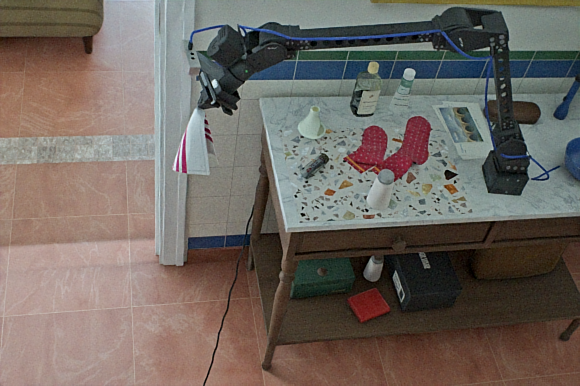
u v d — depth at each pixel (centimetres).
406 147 201.3
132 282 254.7
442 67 213.2
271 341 226.0
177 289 255.5
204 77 166.3
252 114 214.0
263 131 214.6
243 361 241.3
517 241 205.5
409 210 186.8
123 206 275.6
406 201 188.7
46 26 307.3
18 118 296.9
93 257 259.1
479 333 261.6
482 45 158.4
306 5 188.3
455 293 237.7
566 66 222.0
